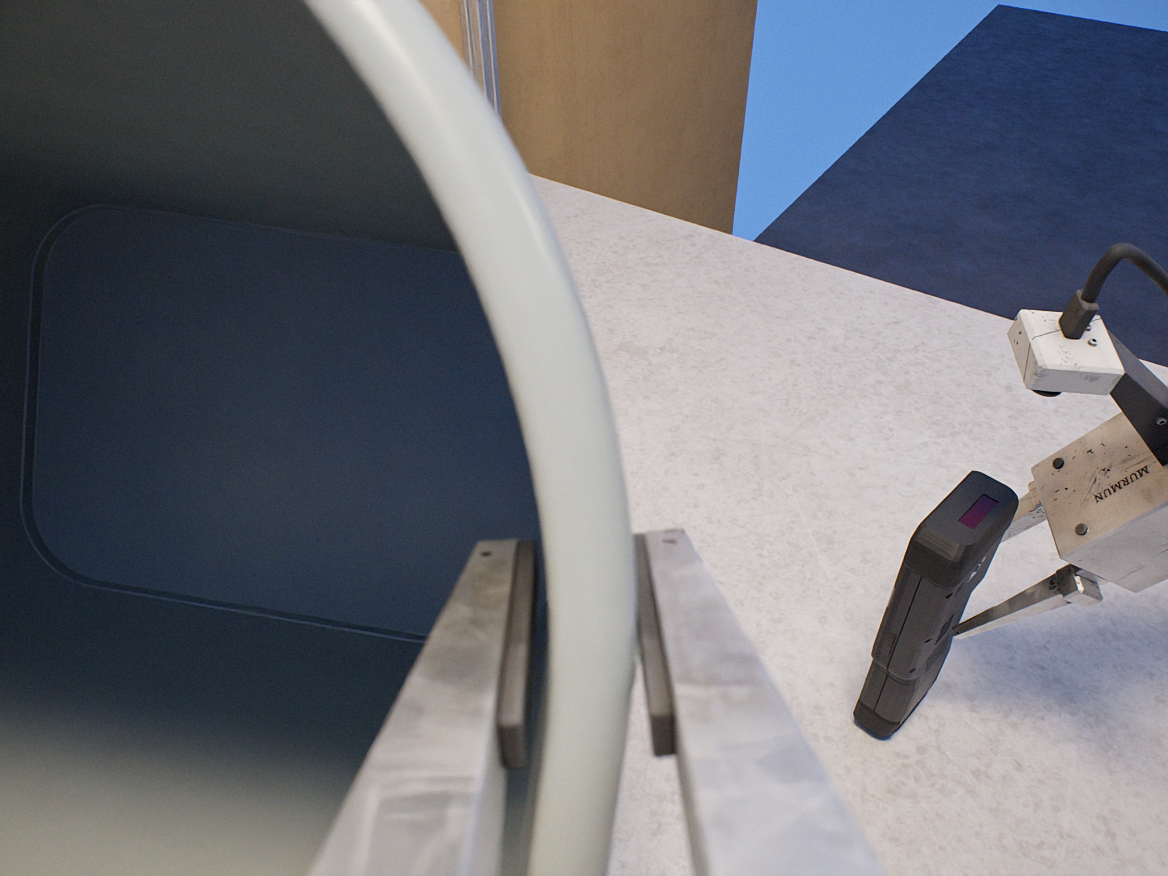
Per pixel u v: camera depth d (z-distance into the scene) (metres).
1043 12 4.091
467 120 0.069
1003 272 2.489
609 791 0.076
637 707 0.612
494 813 0.067
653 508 0.748
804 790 0.059
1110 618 0.660
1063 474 0.473
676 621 0.081
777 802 0.058
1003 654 0.639
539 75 1.490
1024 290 2.422
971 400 0.845
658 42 1.768
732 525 0.733
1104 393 0.381
